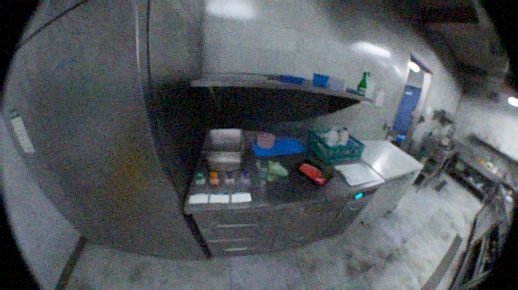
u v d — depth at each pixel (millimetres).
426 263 670
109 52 215
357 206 890
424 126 1805
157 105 386
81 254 549
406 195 1664
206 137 872
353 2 779
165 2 288
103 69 230
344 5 797
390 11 804
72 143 285
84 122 273
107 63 227
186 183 663
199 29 734
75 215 458
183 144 650
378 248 1014
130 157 372
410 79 3174
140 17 208
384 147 1296
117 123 311
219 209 584
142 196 460
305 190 725
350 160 1001
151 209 503
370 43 991
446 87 1451
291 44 950
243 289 786
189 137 749
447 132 2330
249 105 1146
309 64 1049
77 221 489
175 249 721
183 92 623
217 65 947
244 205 616
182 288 706
